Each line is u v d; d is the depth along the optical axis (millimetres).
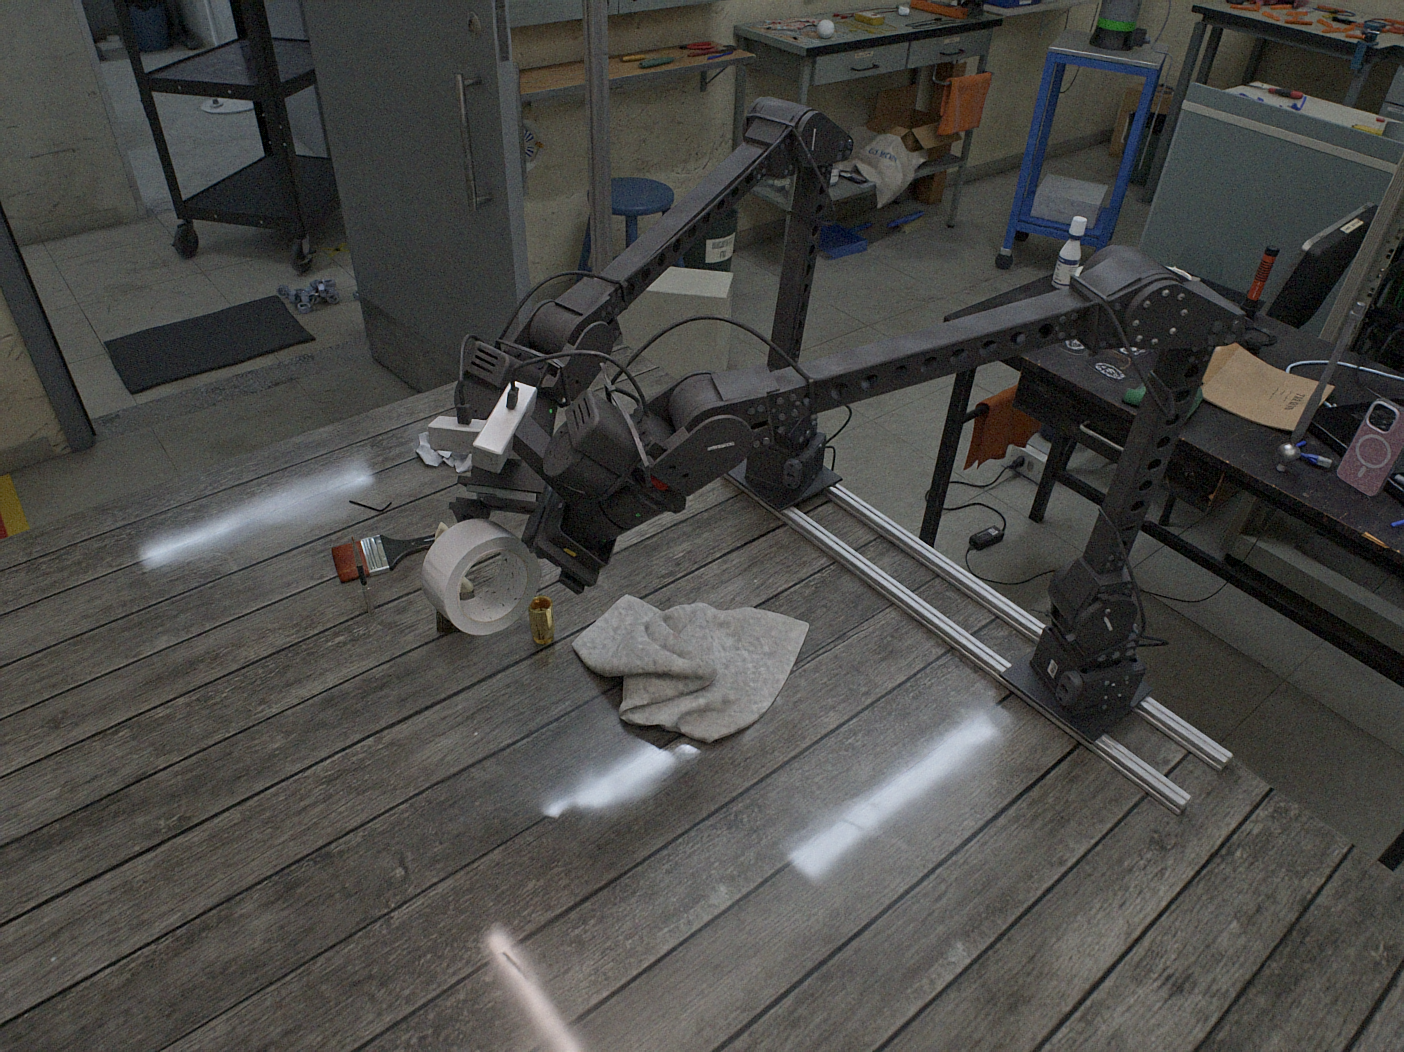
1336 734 2104
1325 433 1626
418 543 1400
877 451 2889
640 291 1038
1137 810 1099
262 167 4021
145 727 1137
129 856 1006
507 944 952
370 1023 886
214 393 3008
